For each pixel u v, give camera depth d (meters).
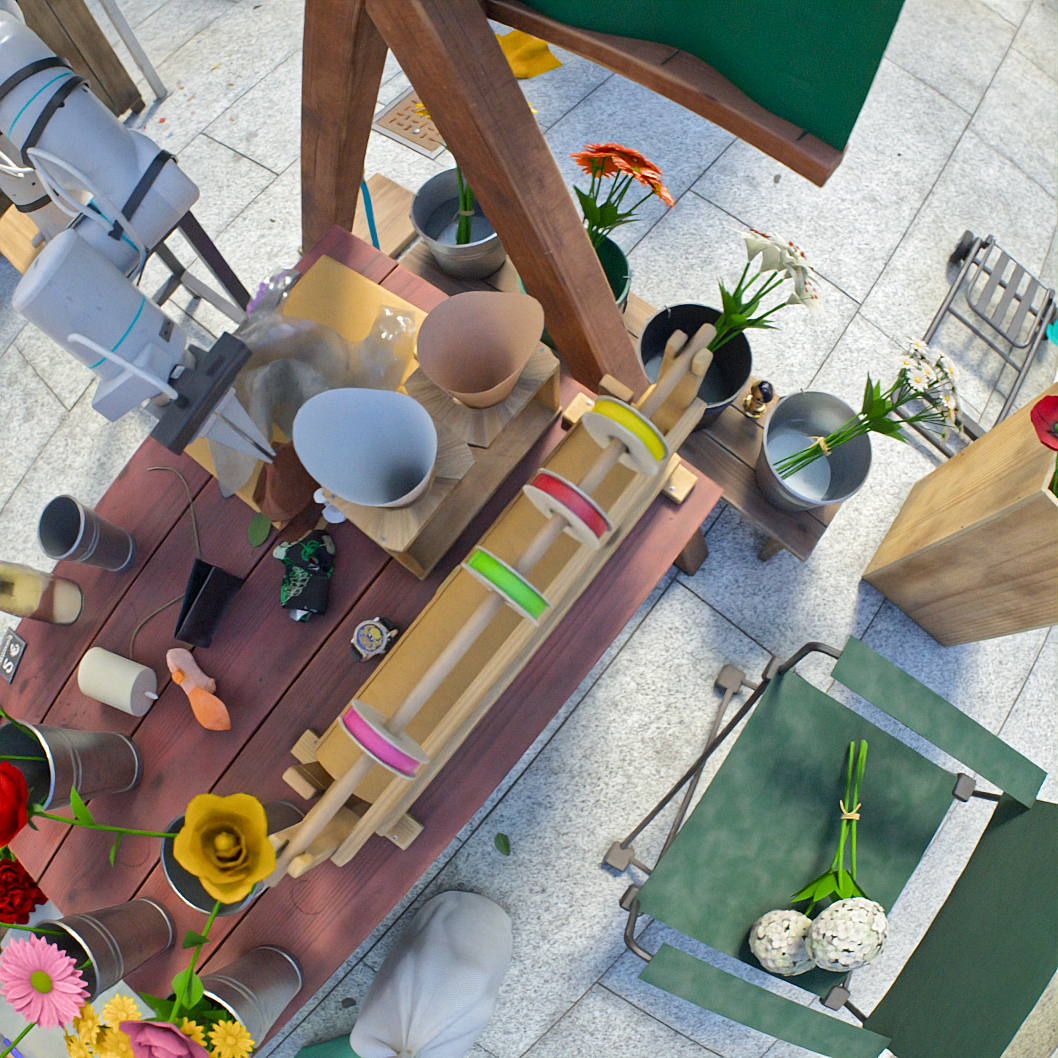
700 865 1.171
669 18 0.567
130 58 2.260
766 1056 1.409
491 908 1.455
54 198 0.682
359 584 0.988
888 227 1.883
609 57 0.616
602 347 1.035
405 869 0.901
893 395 1.716
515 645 0.707
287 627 0.979
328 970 0.869
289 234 1.958
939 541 1.252
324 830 0.682
